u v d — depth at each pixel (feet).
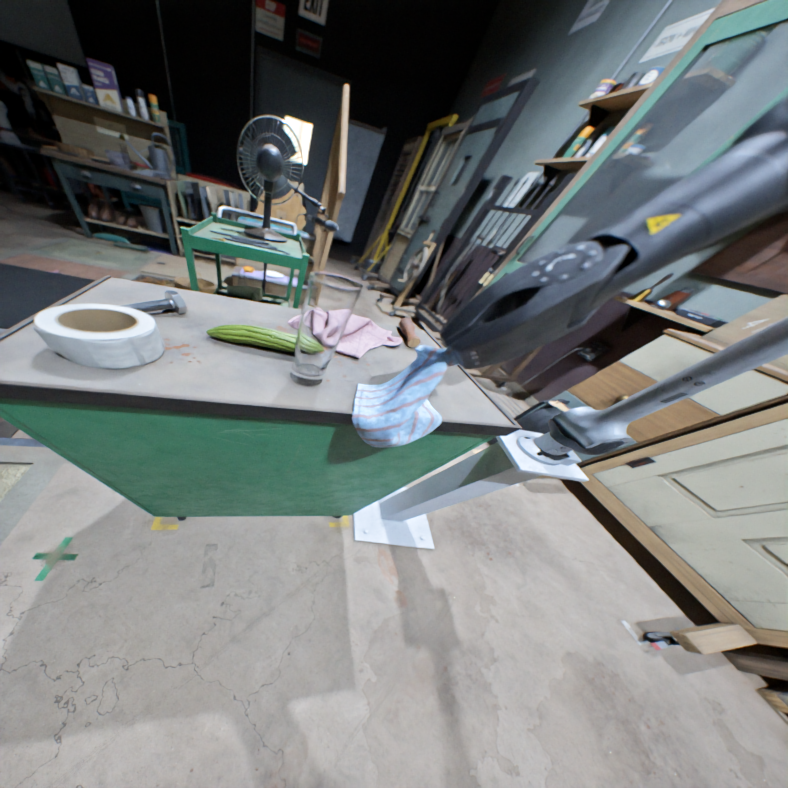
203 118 11.824
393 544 3.369
